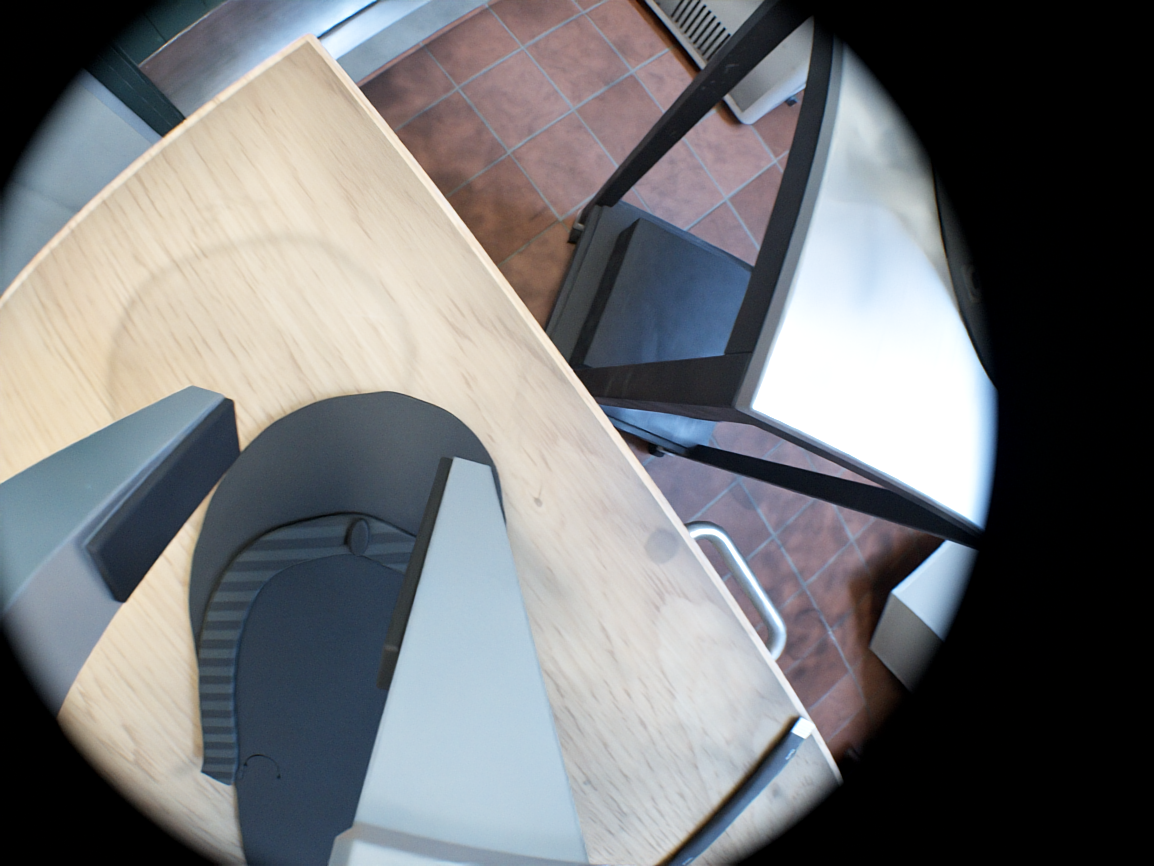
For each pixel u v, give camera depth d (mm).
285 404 161
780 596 1203
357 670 163
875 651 1214
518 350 166
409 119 1044
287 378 160
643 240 782
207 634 154
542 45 1059
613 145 1089
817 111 249
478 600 53
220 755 157
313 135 156
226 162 154
